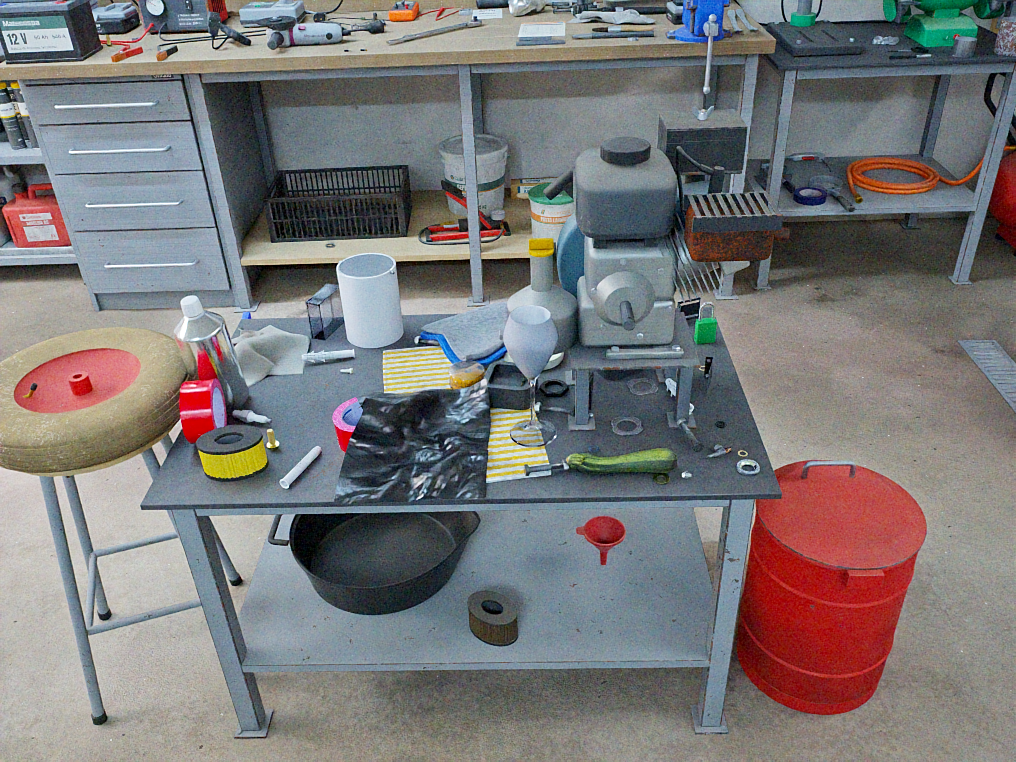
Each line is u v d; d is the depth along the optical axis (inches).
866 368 108.95
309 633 66.93
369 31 114.84
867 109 136.68
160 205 117.89
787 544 61.50
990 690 69.63
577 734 67.73
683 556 72.23
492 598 66.03
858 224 145.06
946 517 86.26
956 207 120.31
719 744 66.56
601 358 57.75
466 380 62.91
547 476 55.55
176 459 58.48
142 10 118.20
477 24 116.40
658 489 54.11
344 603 67.48
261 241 128.89
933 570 80.50
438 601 69.14
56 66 107.43
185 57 108.18
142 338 65.01
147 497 55.30
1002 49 109.40
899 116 137.19
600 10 121.63
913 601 77.53
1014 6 124.68
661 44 104.90
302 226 132.16
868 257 134.72
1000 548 82.49
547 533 75.11
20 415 57.23
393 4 128.06
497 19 120.28
